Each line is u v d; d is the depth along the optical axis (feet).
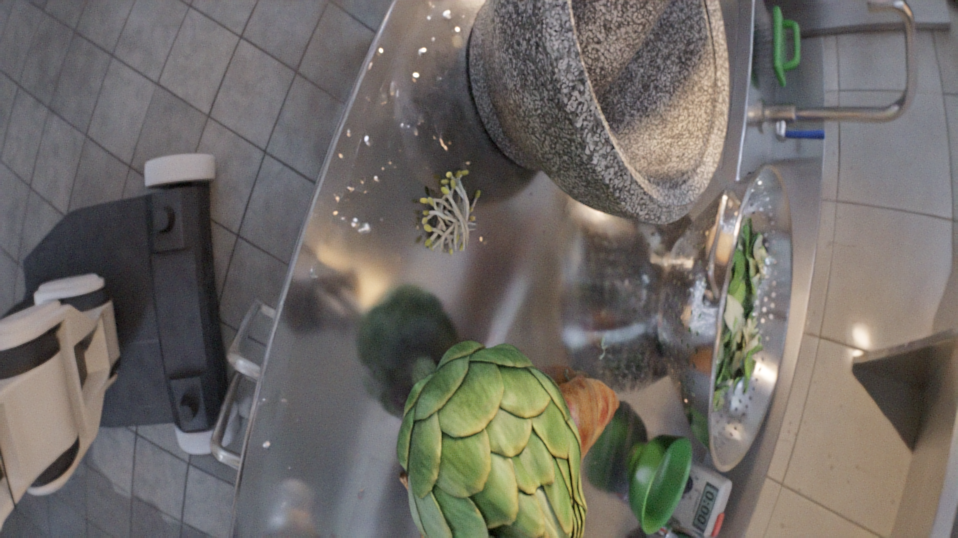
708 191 1.420
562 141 0.547
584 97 0.479
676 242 1.323
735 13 1.752
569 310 1.086
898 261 0.996
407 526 0.917
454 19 0.827
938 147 0.772
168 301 2.189
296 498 0.771
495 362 0.601
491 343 0.972
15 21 1.251
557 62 0.471
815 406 1.296
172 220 2.074
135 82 2.253
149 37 2.255
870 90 1.227
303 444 0.771
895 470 0.787
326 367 0.783
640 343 1.274
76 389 1.084
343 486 0.825
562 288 1.064
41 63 1.592
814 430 1.263
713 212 1.032
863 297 1.169
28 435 0.639
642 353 1.287
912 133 0.944
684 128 0.731
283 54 2.924
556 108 0.512
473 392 0.550
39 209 1.799
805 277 1.480
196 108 2.607
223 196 2.830
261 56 2.832
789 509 1.249
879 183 1.150
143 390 2.161
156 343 2.208
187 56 2.486
